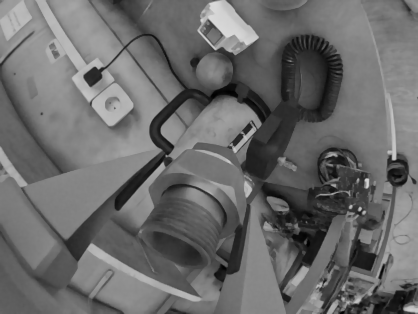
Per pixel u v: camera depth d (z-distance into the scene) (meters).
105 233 0.289
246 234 0.063
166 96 0.460
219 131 0.322
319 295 2.149
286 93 0.271
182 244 0.065
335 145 0.304
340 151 0.289
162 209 0.051
